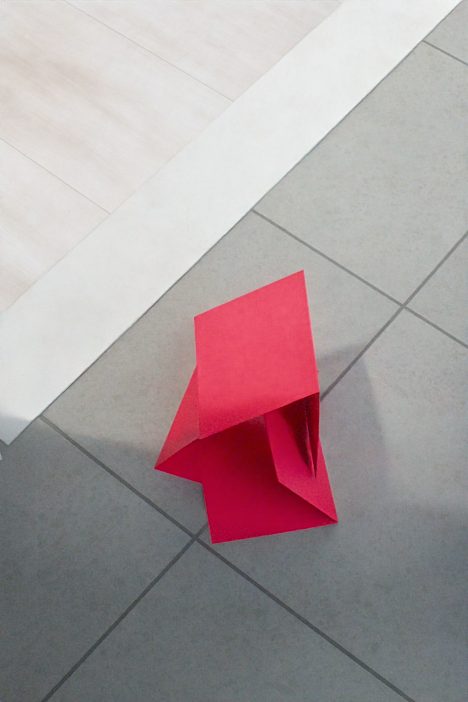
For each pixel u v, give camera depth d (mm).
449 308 1278
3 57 1522
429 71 1483
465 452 1177
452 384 1223
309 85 1472
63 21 1556
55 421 1214
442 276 1303
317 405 1091
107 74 1498
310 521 1137
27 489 1169
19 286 1314
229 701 1038
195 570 1114
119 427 1207
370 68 1485
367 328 1268
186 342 1265
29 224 1364
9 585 1110
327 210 1362
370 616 1081
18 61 1516
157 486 1167
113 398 1228
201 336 1181
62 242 1347
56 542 1135
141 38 1533
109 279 1312
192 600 1096
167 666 1059
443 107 1448
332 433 1196
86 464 1184
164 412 1216
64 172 1407
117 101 1471
